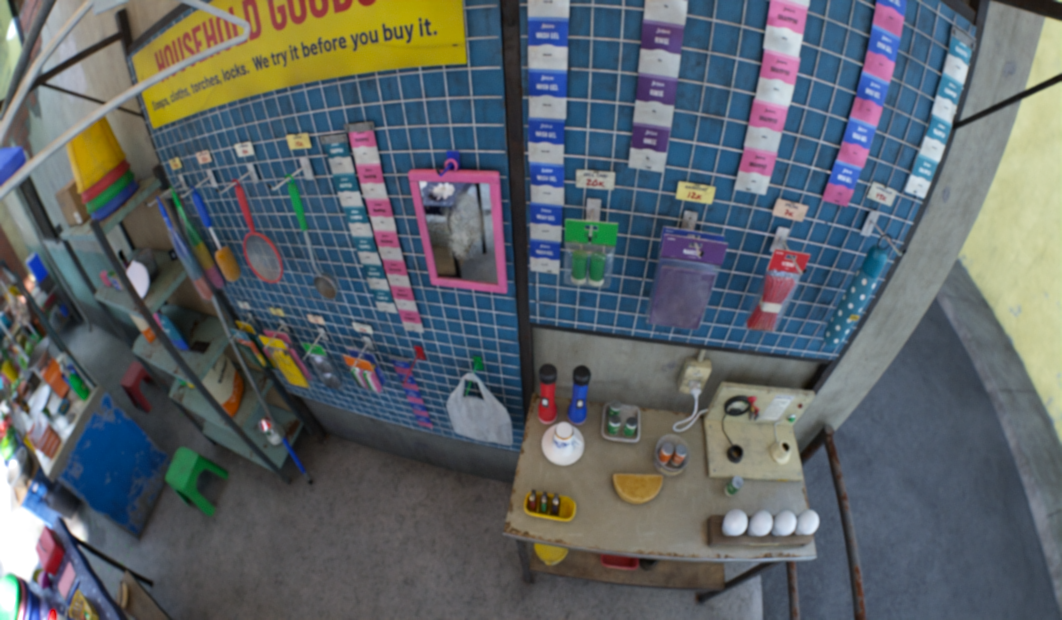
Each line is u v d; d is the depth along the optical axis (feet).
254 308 4.047
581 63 1.857
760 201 2.116
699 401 3.721
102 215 2.453
